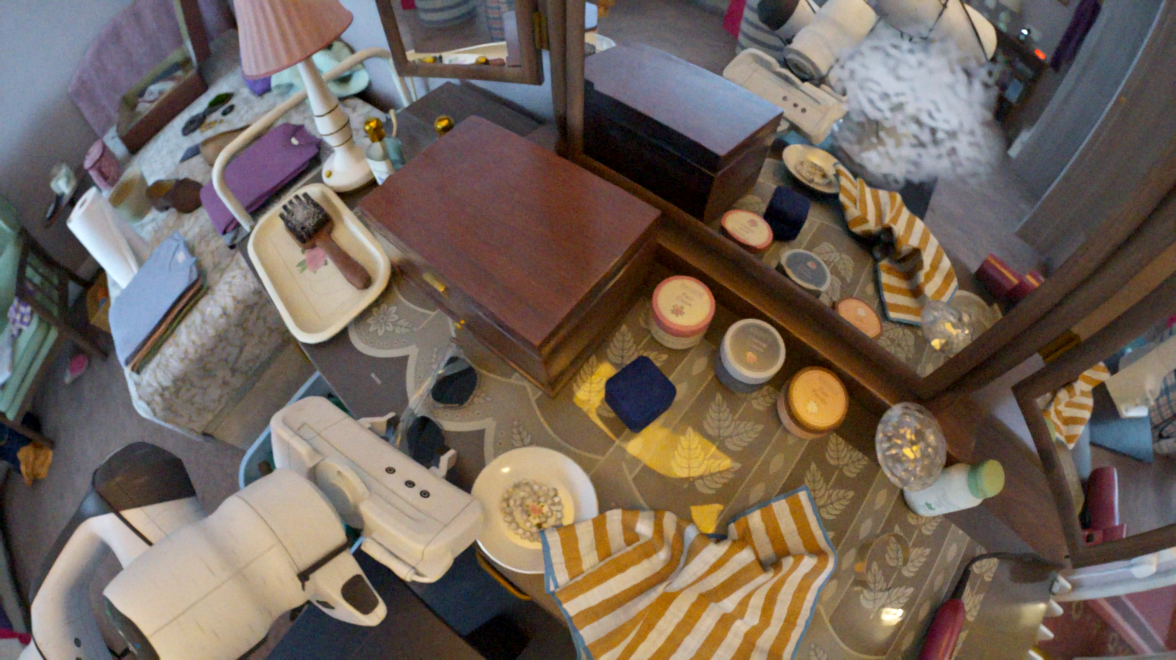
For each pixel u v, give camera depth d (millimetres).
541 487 382
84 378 1147
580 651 329
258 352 836
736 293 458
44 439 913
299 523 229
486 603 942
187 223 793
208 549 172
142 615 115
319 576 227
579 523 347
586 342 415
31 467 851
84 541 154
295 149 781
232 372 789
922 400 391
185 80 999
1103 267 175
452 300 398
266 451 893
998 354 287
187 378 677
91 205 538
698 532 342
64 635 104
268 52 336
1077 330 281
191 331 667
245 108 1008
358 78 940
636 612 322
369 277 484
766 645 324
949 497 316
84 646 121
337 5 373
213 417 811
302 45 350
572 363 416
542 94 609
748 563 325
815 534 371
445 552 294
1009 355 275
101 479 170
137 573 131
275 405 986
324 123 481
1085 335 275
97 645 139
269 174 740
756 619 327
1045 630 368
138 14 937
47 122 792
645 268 437
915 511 370
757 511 380
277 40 331
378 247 498
